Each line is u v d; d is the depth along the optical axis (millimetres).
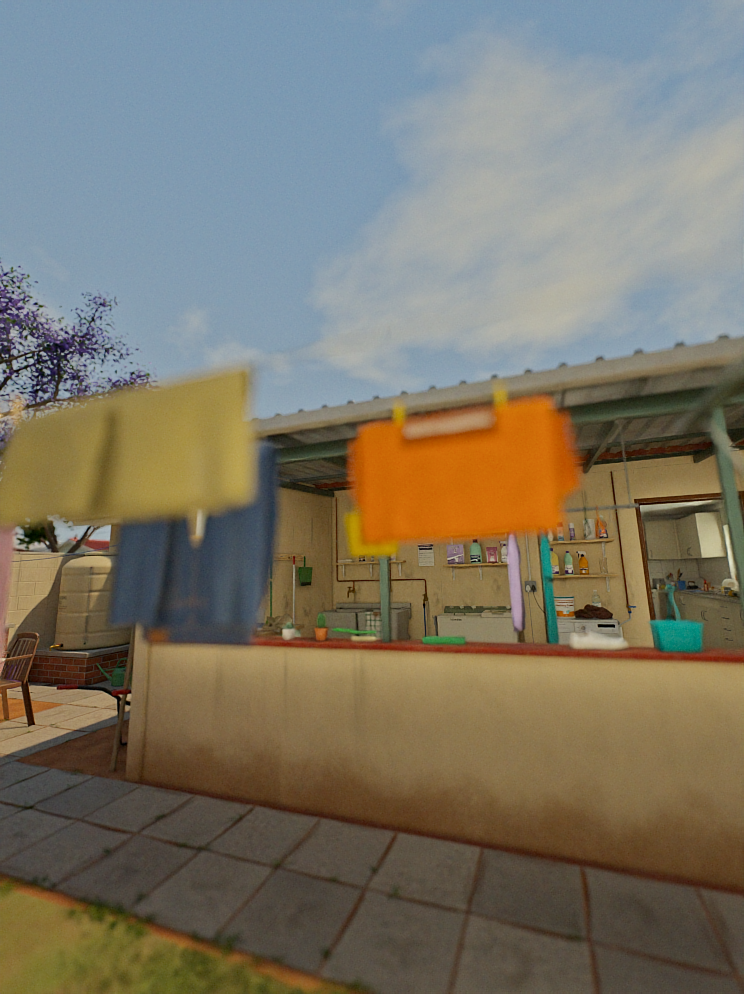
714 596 5909
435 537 966
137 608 1218
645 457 4754
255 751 2732
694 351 1964
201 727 2897
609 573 4786
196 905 1840
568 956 1548
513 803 2190
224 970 1530
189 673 2998
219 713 2865
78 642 5995
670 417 3274
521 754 2212
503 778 2223
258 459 1162
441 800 2309
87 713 4543
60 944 1664
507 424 946
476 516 940
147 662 3125
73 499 794
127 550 1266
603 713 2116
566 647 2266
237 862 2109
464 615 4752
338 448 2919
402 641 2614
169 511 780
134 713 3072
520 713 2243
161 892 1922
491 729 2279
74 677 5783
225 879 1993
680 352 1983
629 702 2086
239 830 2376
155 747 3000
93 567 6202
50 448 857
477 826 2230
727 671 1975
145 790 2854
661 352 2011
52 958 1603
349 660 2610
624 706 2091
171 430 746
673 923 1678
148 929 1726
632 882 1901
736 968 1485
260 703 2772
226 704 2858
